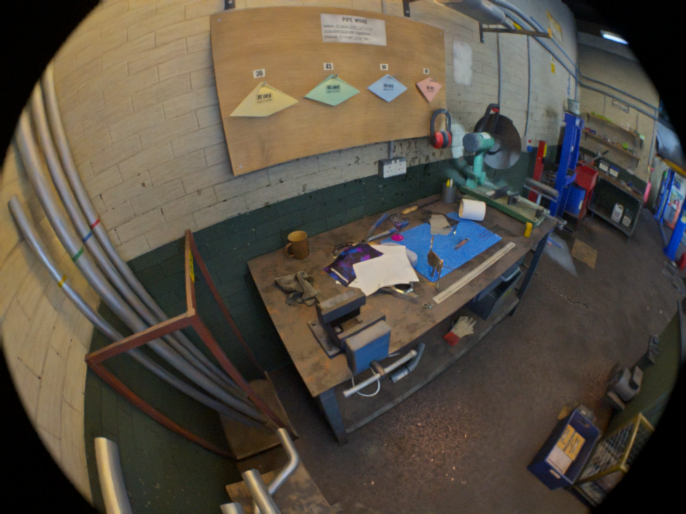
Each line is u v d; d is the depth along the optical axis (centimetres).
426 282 91.5
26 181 22.4
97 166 55.4
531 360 142.1
